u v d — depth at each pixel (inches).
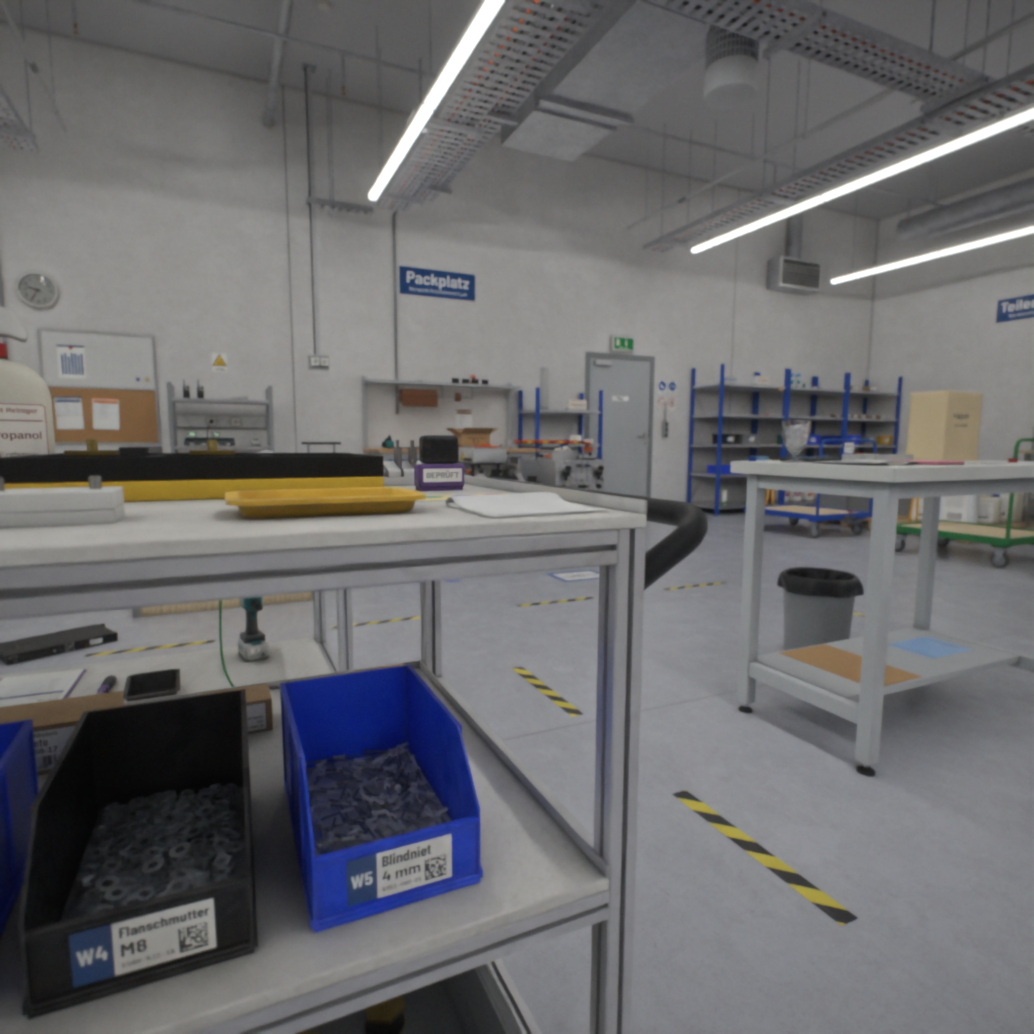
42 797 18.71
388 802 25.38
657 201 326.37
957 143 186.14
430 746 26.88
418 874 21.33
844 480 73.54
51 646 112.11
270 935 19.86
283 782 28.79
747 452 370.82
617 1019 23.90
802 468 76.65
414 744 29.27
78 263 227.70
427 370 285.53
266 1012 17.85
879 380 399.17
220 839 22.68
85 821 23.38
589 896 22.32
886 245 390.98
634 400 333.75
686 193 333.28
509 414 301.39
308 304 261.52
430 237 279.54
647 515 26.26
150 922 17.96
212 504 24.18
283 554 16.69
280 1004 18.02
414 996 32.46
